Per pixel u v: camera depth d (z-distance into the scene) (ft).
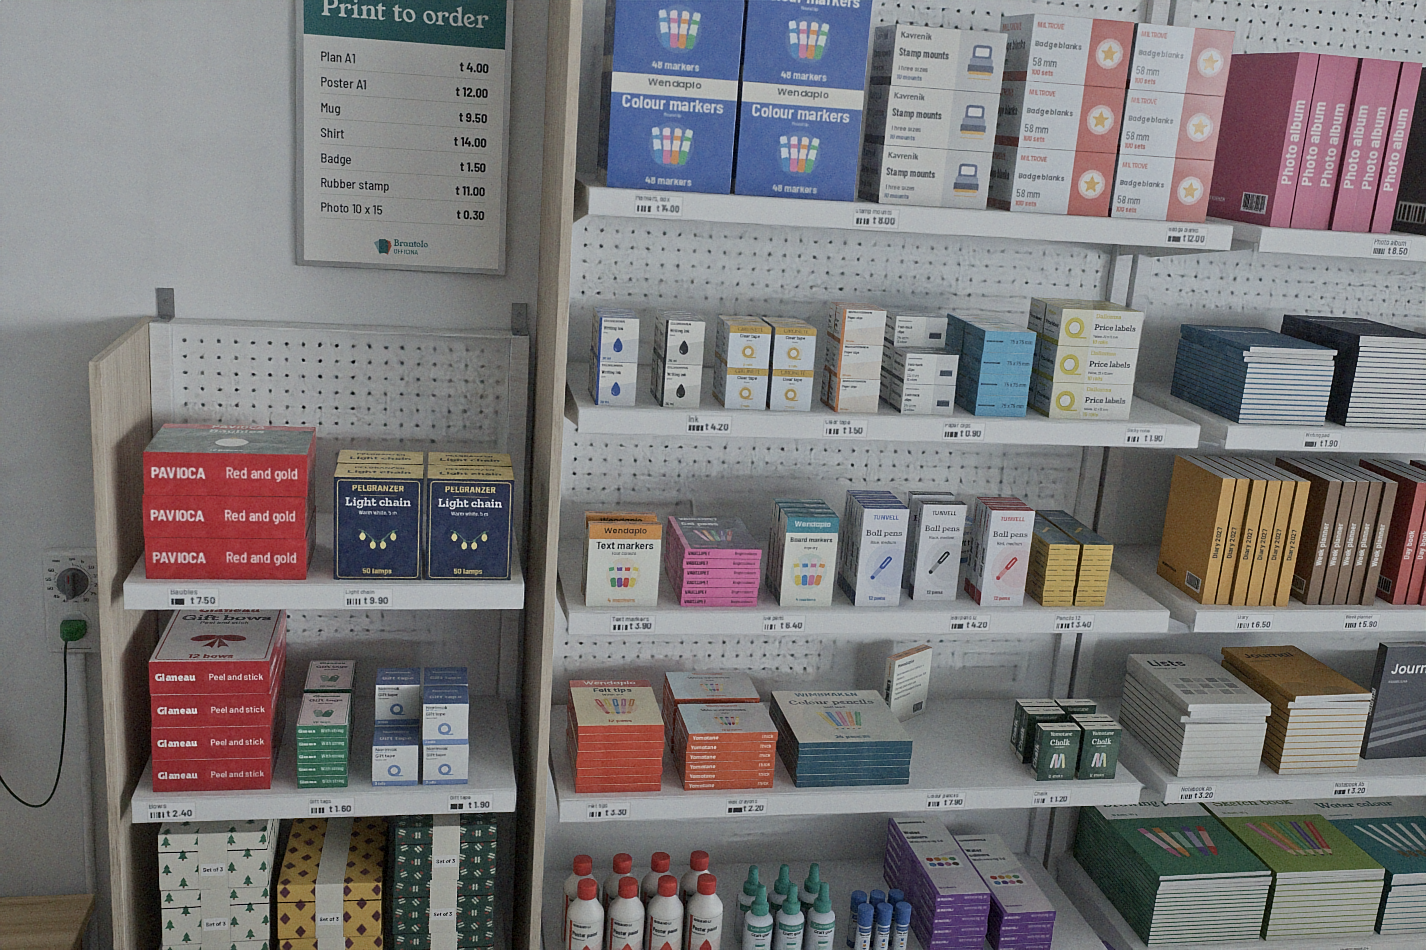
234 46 6.767
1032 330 6.989
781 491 7.754
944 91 6.277
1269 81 6.775
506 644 7.625
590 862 7.301
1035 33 6.284
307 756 6.542
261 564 6.260
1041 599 7.077
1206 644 8.544
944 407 6.681
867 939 7.409
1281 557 7.282
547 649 6.599
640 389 6.770
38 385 7.010
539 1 6.975
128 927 6.665
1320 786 7.615
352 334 7.089
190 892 6.623
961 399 6.896
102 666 6.221
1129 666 8.013
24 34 6.582
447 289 7.264
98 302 6.959
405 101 6.935
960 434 6.662
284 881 6.747
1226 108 7.138
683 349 6.365
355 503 6.269
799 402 6.537
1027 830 8.657
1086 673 8.368
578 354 7.415
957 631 6.940
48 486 7.148
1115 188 6.551
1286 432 6.993
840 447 7.751
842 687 8.150
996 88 6.317
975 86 6.297
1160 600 7.525
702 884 7.190
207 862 6.599
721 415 6.412
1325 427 7.067
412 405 7.242
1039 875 8.431
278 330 7.015
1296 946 7.890
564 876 8.046
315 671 7.092
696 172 6.164
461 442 7.342
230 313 7.092
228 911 6.686
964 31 6.222
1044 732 7.270
